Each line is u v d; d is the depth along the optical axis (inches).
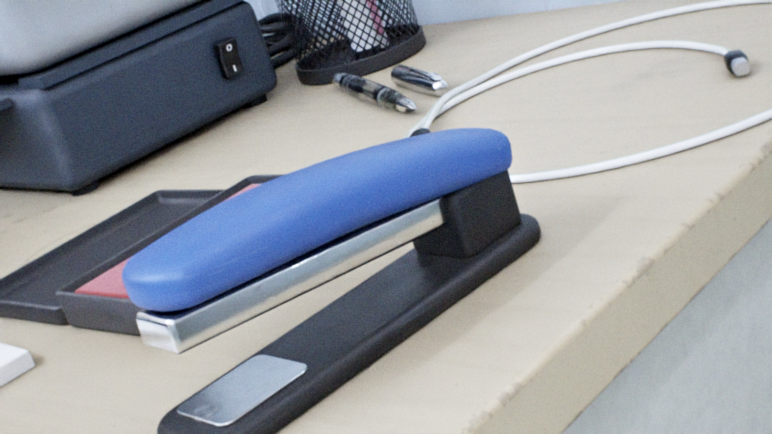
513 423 13.16
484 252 15.93
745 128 18.06
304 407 13.92
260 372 14.47
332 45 31.36
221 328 13.55
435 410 13.16
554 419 13.69
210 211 14.15
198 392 14.59
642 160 18.08
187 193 22.84
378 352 14.61
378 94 25.28
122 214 22.87
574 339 13.94
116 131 26.31
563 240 16.34
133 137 26.59
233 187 21.12
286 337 15.31
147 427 14.87
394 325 14.80
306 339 15.07
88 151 25.88
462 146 15.52
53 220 25.05
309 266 14.32
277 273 14.03
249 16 28.49
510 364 13.60
